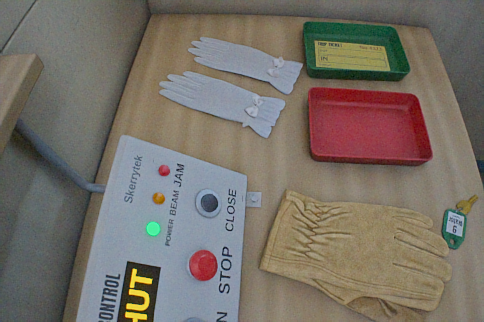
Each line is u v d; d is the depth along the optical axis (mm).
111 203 337
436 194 467
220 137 524
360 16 668
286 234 410
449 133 523
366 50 616
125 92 576
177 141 521
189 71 596
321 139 515
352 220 408
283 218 420
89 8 437
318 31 633
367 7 645
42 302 347
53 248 380
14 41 291
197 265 351
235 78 587
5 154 292
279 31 652
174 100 560
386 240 392
